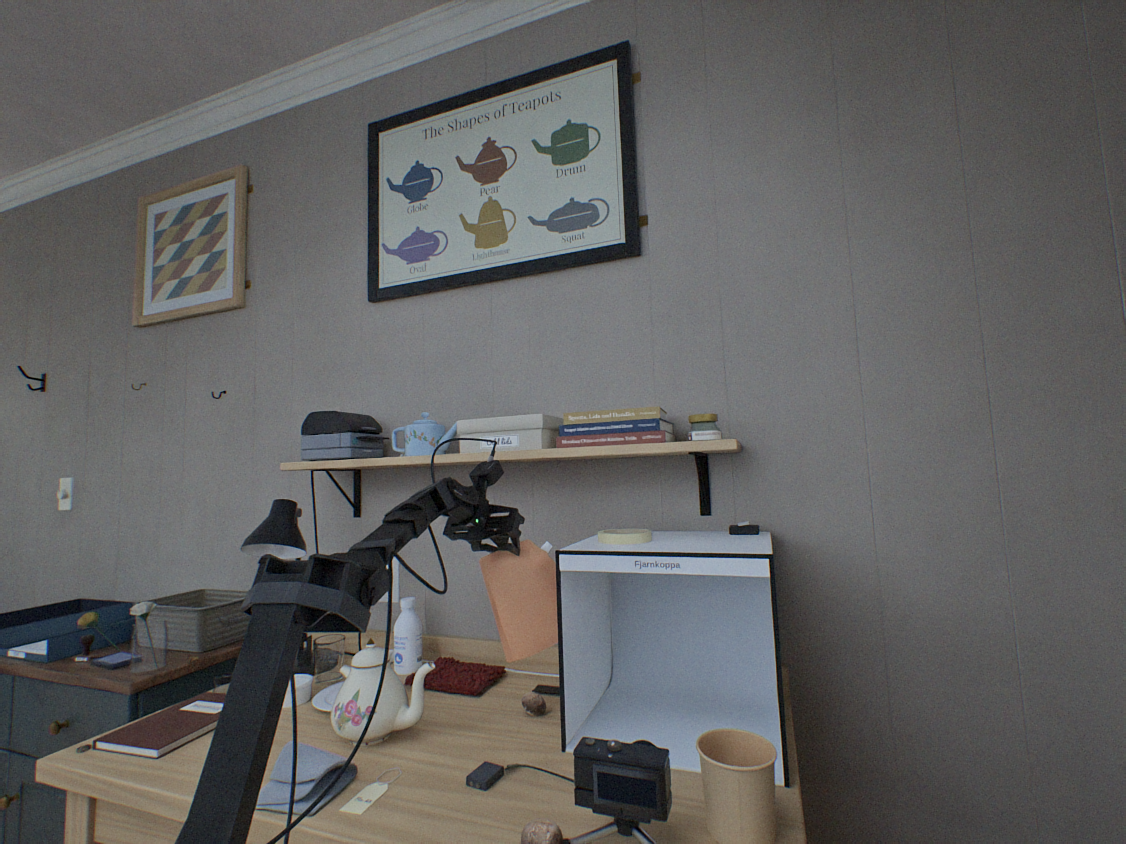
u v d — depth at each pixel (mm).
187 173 1796
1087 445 910
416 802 736
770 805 630
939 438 985
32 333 2044
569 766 813
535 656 1210
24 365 2047
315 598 469
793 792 729
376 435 1351
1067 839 879
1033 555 924
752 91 1155
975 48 1014
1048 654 906
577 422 1066
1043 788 895
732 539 955
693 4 1217
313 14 1420
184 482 1684
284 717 1019
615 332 1222
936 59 1036
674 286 1182
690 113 1200
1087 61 951
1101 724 876
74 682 1180
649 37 1249
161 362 1768
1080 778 879
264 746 420
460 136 1401
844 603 1019
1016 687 918
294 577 476
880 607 998
